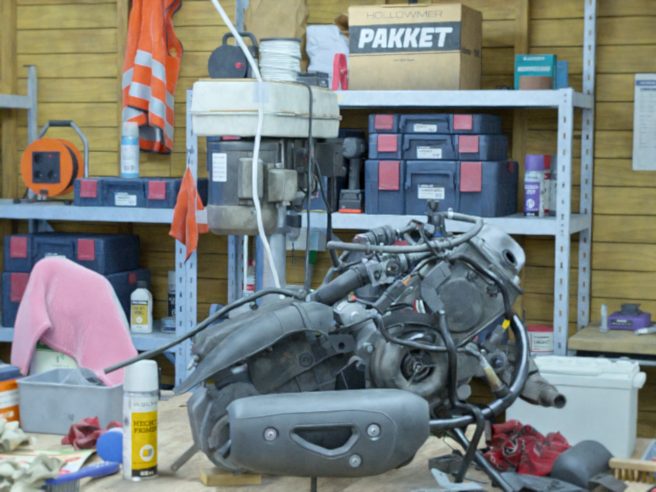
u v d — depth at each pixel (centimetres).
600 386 268.7
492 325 449.3
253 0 487.2
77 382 291.1
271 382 248.2
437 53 443.9
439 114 448.4
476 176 442.2
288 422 225.7
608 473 263.3
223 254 528.1
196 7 524.4
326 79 465.4
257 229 302.2
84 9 540.2
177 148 531.0
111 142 540.2
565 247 432.4
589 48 476.8
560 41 479.9
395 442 230.0
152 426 254.0
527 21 478.9
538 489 243.5
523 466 256.9
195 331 252.6
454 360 239.1
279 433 225.3
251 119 297.2
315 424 226.8
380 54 450.2
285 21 482.6
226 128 298.9
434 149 449.0
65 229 549.7
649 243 471.8
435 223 251.6
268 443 225.1
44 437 290.2
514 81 481.6
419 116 448.8
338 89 469.5
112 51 537.4
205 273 530.7
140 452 253.3
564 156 430.6
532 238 488.0
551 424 272.3
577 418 270.7
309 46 475.1
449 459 265.1
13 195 552.5
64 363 313.1
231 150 300.2
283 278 329.3
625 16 469.3
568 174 430.6
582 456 252.4
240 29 511.7
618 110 470.6
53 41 545.7
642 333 434.2
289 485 251.5
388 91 448.4
